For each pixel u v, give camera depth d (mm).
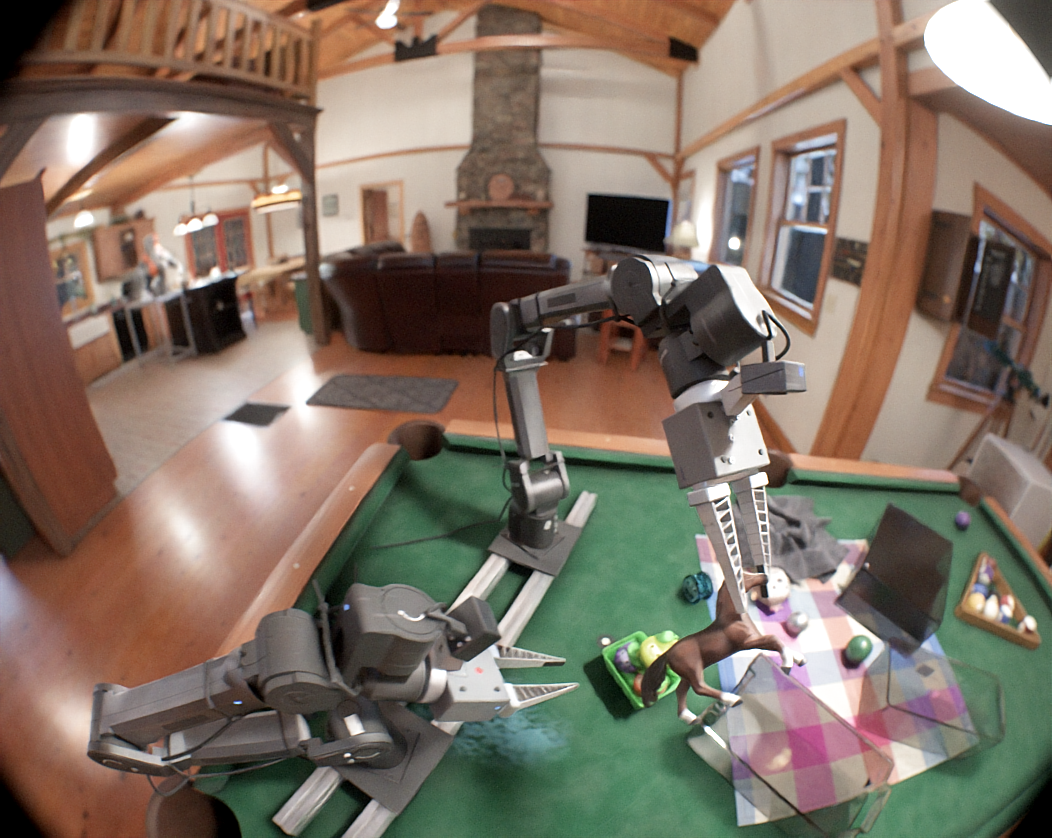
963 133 830
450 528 820
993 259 974
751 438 321
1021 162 683
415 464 1011
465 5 4554
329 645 250
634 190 6251
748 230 3140
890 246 1260
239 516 1791
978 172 903
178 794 246
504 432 1071
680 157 5368
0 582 832
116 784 481
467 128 6026
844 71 1158
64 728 518
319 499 1979
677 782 376
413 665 271
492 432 1069
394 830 313
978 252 1075
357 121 6047
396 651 256
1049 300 1002
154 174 3049
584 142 5927
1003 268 917
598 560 755
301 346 4196
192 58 1316
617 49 4047
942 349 1496
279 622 250
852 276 1657
